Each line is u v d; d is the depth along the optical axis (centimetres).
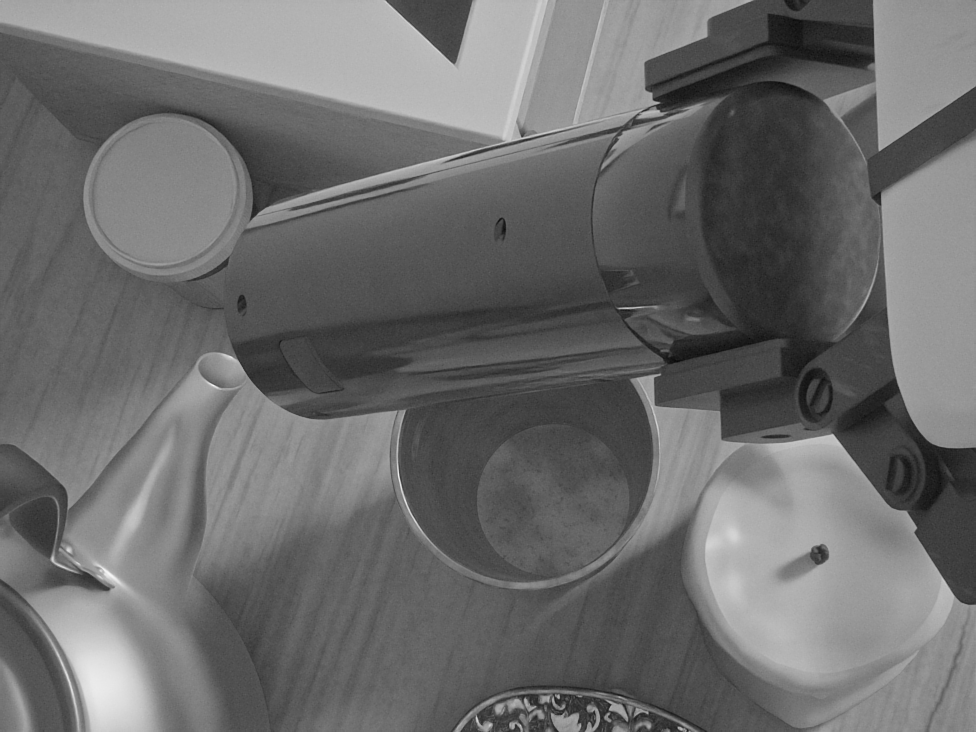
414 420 72.8
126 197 76.0
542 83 74.0
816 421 47.6
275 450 82.9
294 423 83.0
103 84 75.8
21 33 72.0
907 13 44.7
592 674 80.9
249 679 78.4
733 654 73.8
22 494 60.9
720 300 48.5
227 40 71.0
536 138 53.4
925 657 80.0
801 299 49.5
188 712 71.9
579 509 81.3
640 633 80.9
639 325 50.2
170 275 75.7
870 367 46.2
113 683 69.2
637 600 81.1
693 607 80.9
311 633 81.9
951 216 43.4
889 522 73.7
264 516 82.6
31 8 71.7
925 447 46.0
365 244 55.7
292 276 57.7
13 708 66.9
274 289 58.2
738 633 73.6
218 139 75.8
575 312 51.1
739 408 50.1
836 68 49.9
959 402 43.2
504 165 53.1
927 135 43.8
